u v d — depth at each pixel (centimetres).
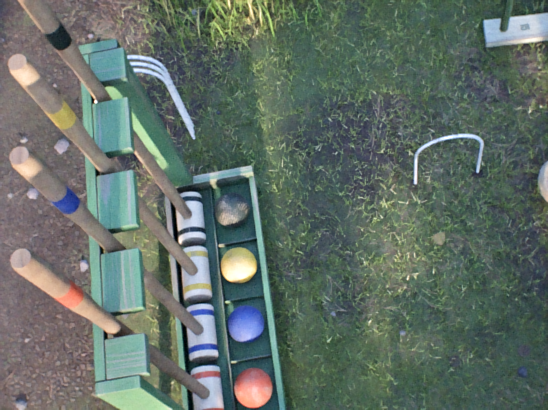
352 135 190.9
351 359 171.7
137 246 188.0
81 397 176.8
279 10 206.3
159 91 202.4
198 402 160.7
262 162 191.5
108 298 117.2
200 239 175.3
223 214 173.4
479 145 185.6
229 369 165.5
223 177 179.0
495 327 170.2
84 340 181.5
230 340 169.6
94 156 121.1
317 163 189.5
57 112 109.0
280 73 199.3
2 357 182.6
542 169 180.0
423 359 169.8
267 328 169.5
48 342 182.4
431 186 183.5
